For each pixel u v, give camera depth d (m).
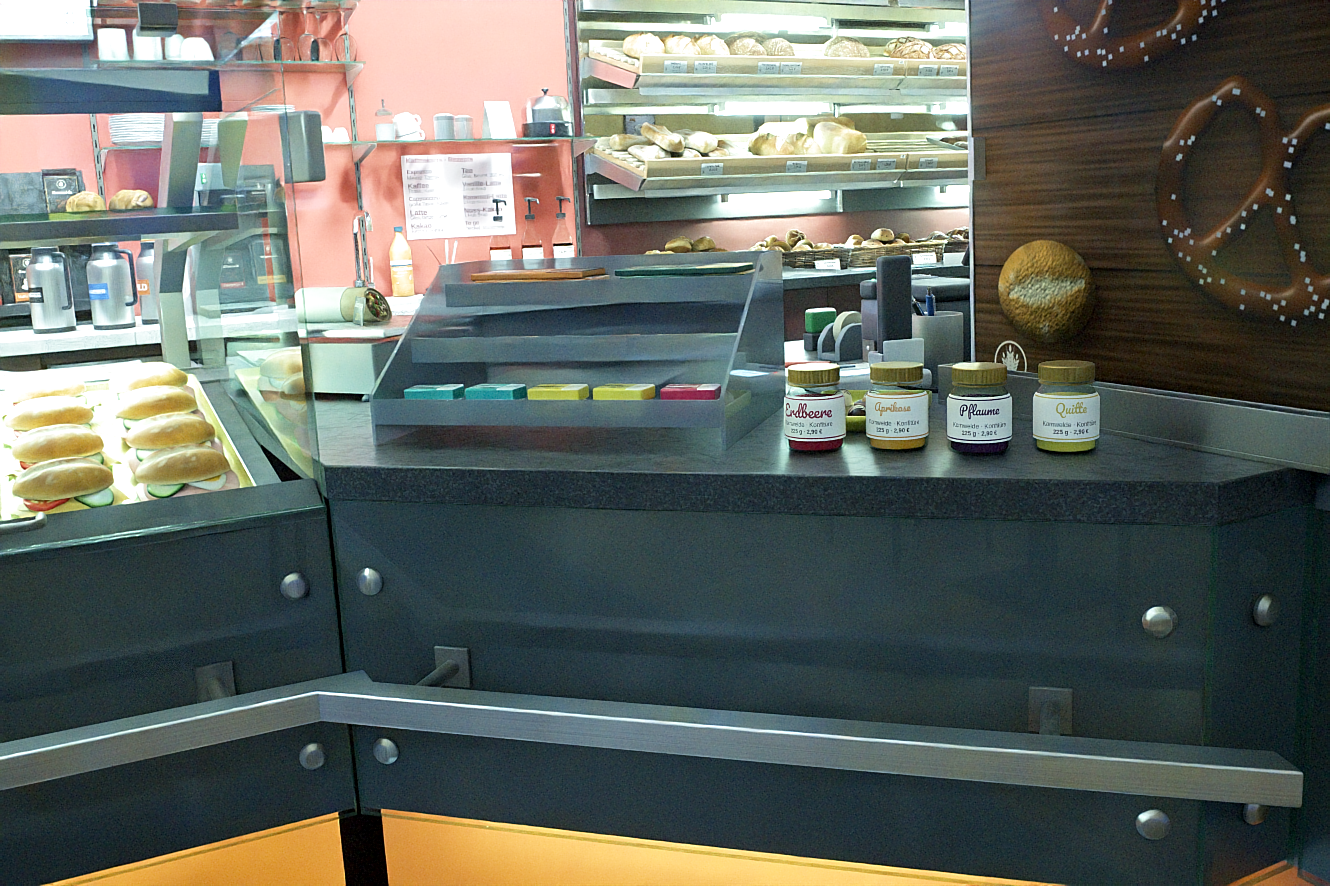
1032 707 1.175
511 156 4.676
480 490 1.313
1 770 1.127
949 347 1.730
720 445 1.371
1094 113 1.339
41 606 1.259
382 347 1.823
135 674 1.312
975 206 1.525
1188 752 1.029
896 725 1.112
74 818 1.303
